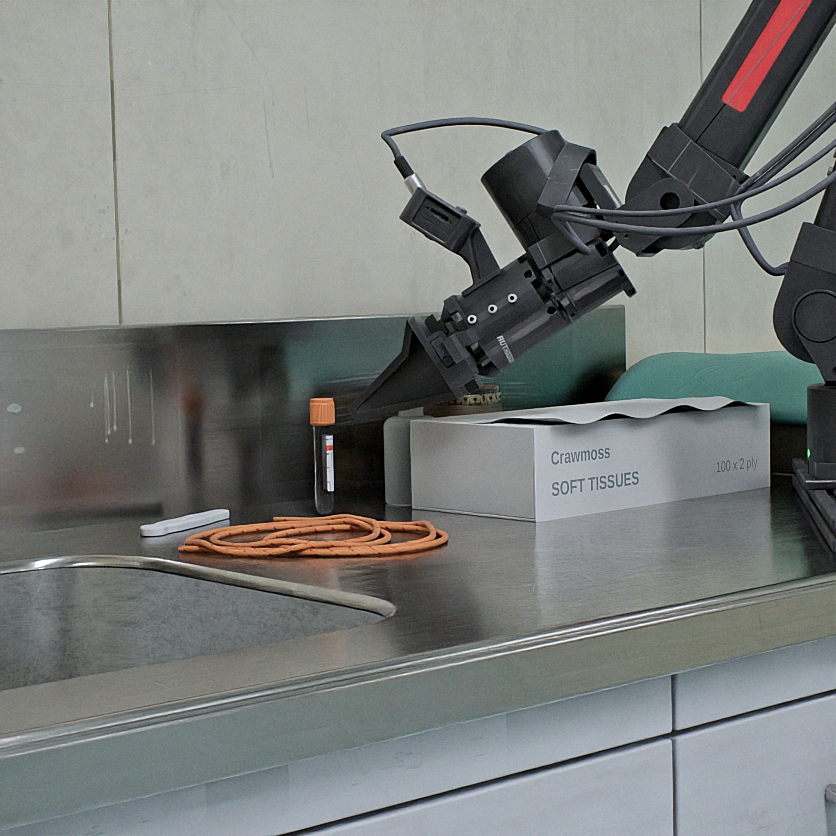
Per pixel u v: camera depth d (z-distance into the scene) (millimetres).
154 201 1299
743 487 1365
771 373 1446
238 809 734
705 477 1335
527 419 1281
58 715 702
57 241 1250
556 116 1550
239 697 721
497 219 1511
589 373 1564
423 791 797
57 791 665
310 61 1382
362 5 1411
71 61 1252
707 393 1469
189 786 703
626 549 1089
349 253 1413
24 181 1232
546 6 1537
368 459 1412
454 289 1484
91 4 1260
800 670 963
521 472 1224
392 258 1441
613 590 949
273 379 1352
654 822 894
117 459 1269
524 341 1240
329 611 968
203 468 1315
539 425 1229
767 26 1182
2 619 1093
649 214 1158
